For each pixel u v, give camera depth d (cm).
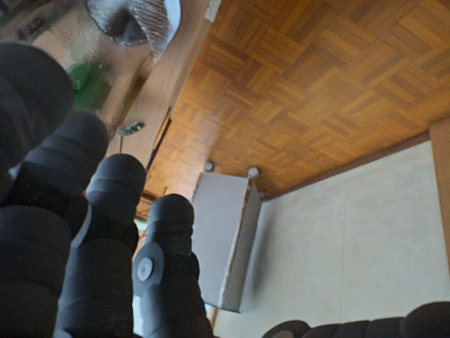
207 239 157.5
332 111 111.7
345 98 103.7
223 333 186.8
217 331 195.9
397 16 73.4
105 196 6.3
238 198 166.5
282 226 175.3
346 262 116.1
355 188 129.8
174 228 7.3
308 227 150.1
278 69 100.7
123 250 5.9
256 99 118.6
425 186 98.1
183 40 30.0
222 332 188.6
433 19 71.6
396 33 77.4
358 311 101.4
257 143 149.7
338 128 119.8
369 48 83.6
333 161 143.8
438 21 71.7
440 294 79.8
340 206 134.0
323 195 149.9
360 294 103.7
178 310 6.0
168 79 36.6
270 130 135.6
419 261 89.1
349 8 75.1
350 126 116.5
